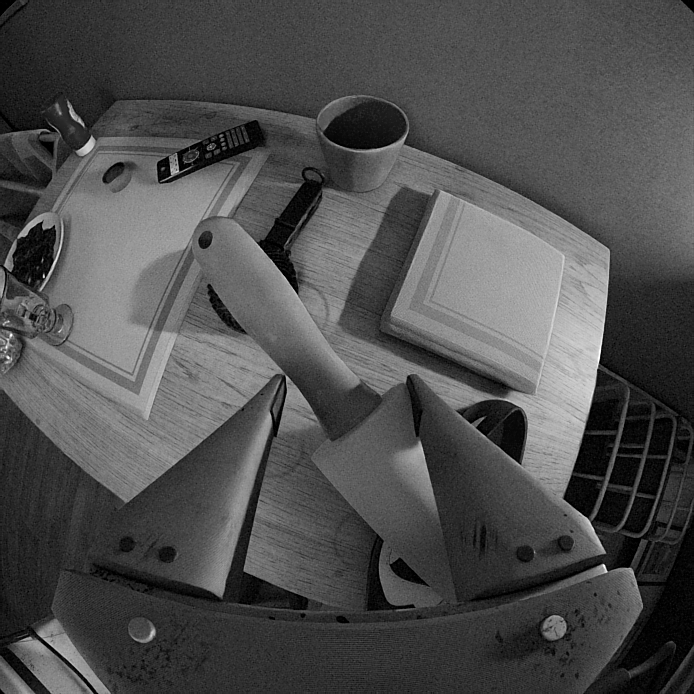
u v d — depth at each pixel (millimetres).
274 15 270
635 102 194
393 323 361
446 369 372
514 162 390
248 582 619
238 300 142
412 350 375
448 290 369
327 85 383
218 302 371
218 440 99
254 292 140
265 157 421
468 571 62
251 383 364
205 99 464
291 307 141
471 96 319
